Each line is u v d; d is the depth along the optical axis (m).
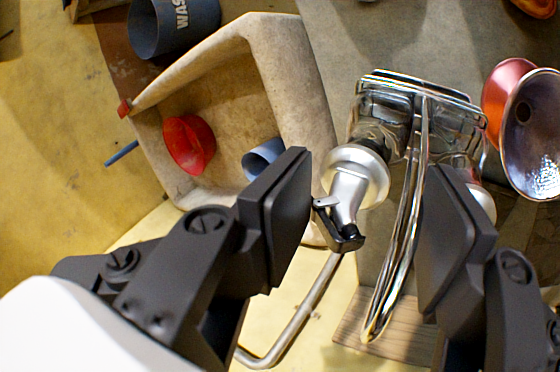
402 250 0.055
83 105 0.844
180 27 0.864
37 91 0.593
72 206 0.856
